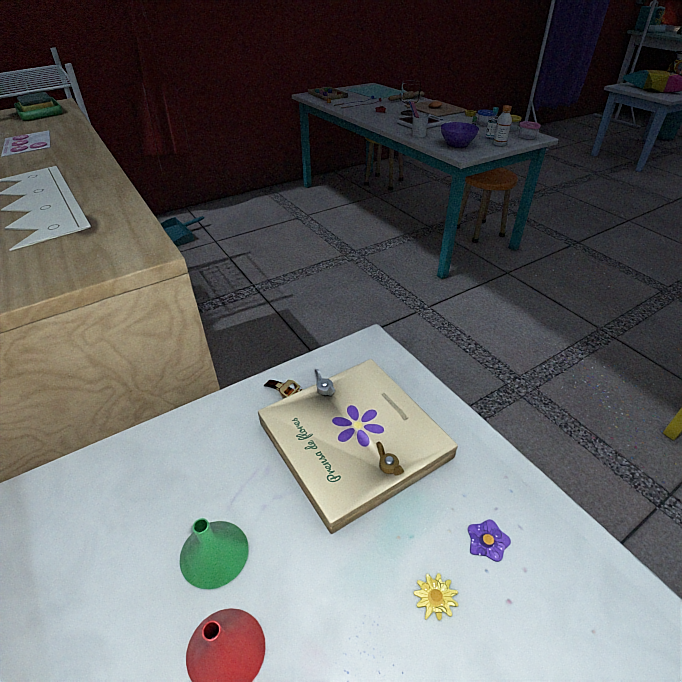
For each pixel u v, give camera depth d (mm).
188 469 442
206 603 348
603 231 2429
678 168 3202
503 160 1841
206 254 2257
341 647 324
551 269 2123
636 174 3092
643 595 346
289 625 336
